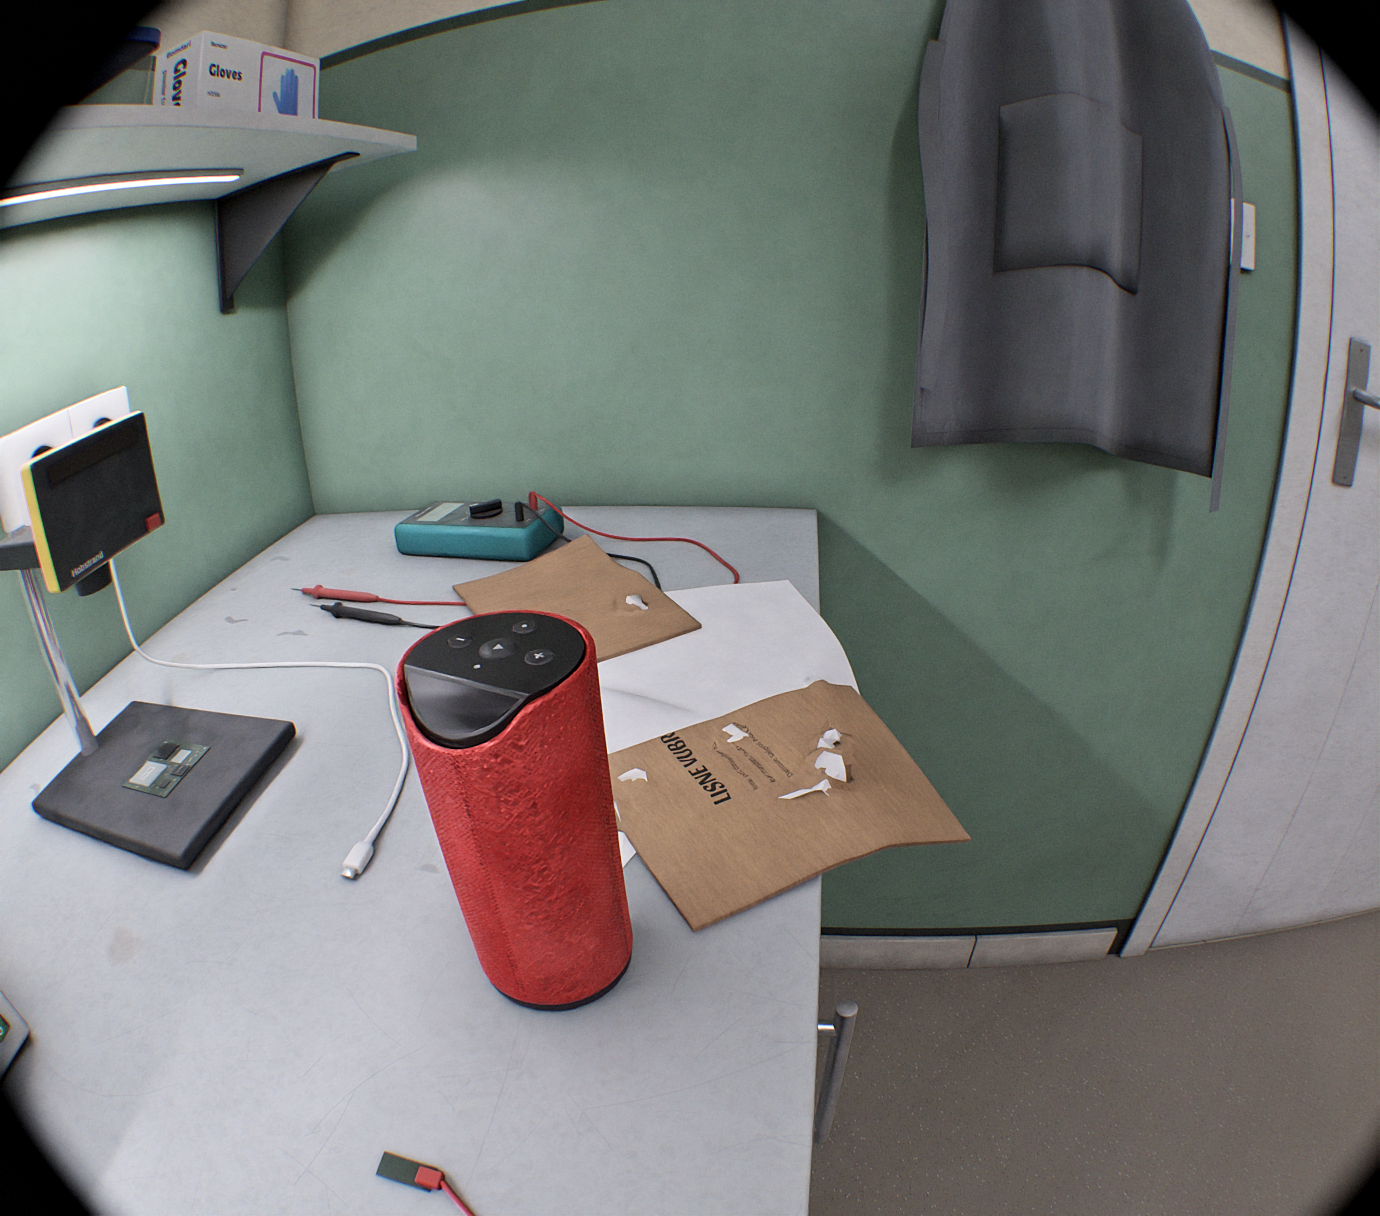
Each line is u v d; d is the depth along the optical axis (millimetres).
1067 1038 1051
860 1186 866
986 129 634
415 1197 215
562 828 260
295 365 853
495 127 698
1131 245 661
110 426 326
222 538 756
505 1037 291
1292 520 783
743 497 886
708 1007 308
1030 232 642
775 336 793
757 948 338
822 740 459
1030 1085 983
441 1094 261
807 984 318
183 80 386
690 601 656
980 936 1185
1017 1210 789
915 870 1129
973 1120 943
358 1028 286
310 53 639
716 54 641
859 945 1206
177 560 678
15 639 443
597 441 872
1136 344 715
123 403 522
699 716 507
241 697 534
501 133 701
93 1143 189
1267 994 1026
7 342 382
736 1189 229
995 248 689
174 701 527
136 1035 252
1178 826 1035
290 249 776
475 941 296
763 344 799
